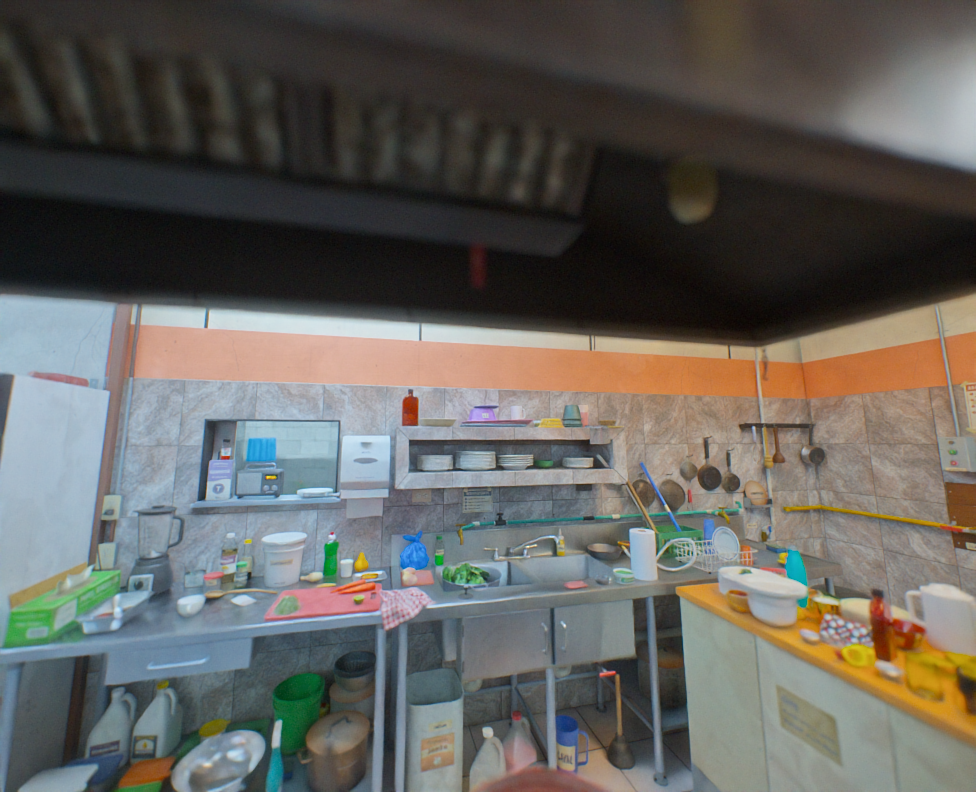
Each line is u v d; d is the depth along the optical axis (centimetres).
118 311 207.8
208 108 54.6
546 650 177.1
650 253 121.1
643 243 117.8
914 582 251.5
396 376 243.1
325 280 101.0
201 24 29.4
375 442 217.1
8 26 46.2
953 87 46.9
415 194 63.7
